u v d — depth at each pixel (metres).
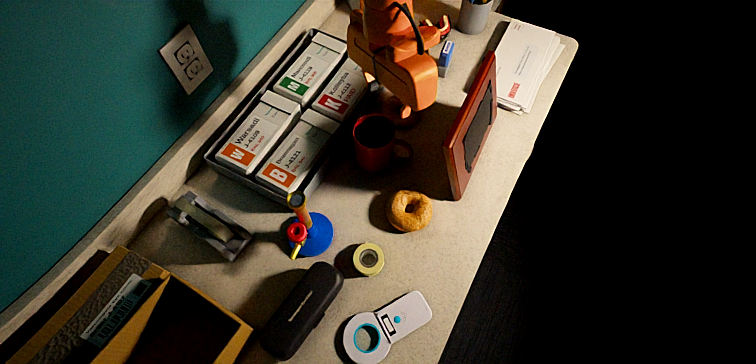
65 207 0.673
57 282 0.699
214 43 0.796
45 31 0.543
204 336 0.716
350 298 0.745
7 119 0.552
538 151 1.919
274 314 0.693
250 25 0.865
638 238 1.719
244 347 0.695
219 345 0.708
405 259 0.777
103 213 0.742
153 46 0.681
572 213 1.773
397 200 0.805
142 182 0.773
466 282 0.756
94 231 0.729
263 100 0.892
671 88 1.391
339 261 0.777
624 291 1.621
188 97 0.797
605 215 1.767
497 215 0.816
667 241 1.713
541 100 0.948
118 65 0.642
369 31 0.624
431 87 0.637
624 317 1.578
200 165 0.880
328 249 0.788
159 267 0.708
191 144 0.827
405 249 0.786
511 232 1.735
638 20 2.298
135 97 0.693
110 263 0.712
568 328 1.559
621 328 1.561
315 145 0.841
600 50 2.204
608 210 1.778
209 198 0.843
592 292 1.620
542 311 1.588
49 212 0.654
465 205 0.827
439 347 0.706
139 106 0.707
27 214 0.628
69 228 0.697
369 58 0.701
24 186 0.606
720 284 1.638
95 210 0.724
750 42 1.188
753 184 1.618
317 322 0.698
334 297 0.718
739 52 1.214
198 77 0.790
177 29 0.708
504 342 1.538
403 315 0.721
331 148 0.870
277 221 0.817
